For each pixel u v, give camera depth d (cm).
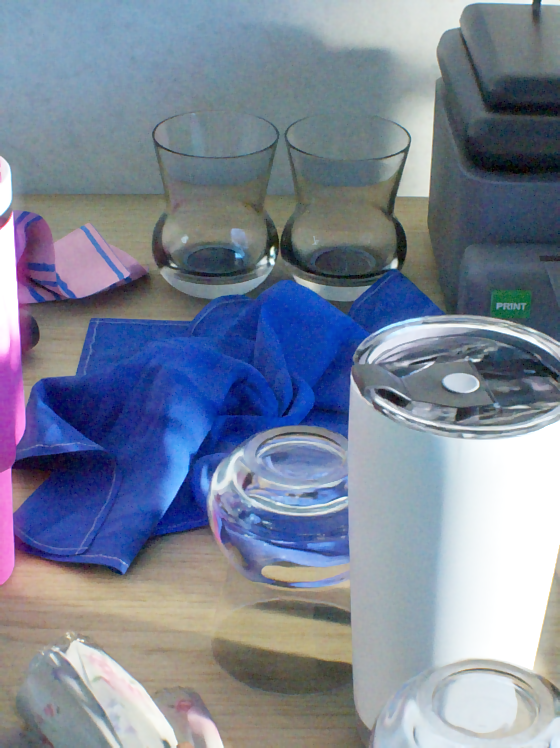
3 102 119.2
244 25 116.8
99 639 78.9
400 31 117.1
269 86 119.0
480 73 99.4
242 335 98.8
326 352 94.8
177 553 84.9
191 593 82.1
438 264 109.3
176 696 72.9
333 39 117.3
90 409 90.6
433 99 119.6
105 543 83.5
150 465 86.7
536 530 64.5
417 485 63.0
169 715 72.2
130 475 87.5
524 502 63.3
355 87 119.1
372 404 63.3
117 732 67.7
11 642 78.6
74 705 68.6
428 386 65.1
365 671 69.9
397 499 63.8
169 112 119.8
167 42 117.3
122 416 89.9
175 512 87.5
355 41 117.4
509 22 104.7
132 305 107.2
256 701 75.4
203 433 88.2
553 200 97.7
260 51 117.7
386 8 116.3
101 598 81.6
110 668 70.8
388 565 65.7
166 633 79.4
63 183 122.3
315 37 117.3
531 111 97.2
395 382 64.7
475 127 96.8
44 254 105.6
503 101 97.0
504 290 95.9
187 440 87.1
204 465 86.7
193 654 78.1
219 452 89.8
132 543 83.2
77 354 101.8
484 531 63.5
